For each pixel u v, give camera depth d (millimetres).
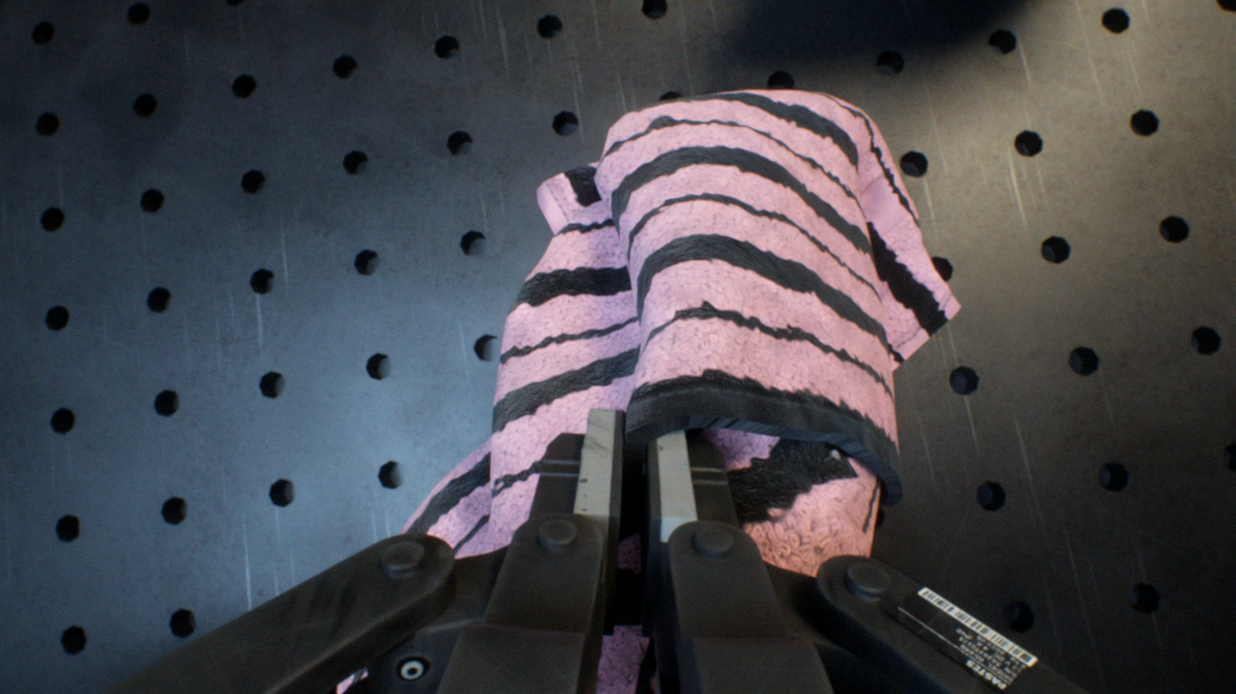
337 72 325
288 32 324
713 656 62
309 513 295
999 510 277
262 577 293
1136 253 286
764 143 200
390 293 305
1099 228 288
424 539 83
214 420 303
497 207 307
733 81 307
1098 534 273
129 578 297
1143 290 284
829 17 307
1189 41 295
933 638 72
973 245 290
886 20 305
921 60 302
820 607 79
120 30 330
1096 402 279
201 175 318
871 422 154
